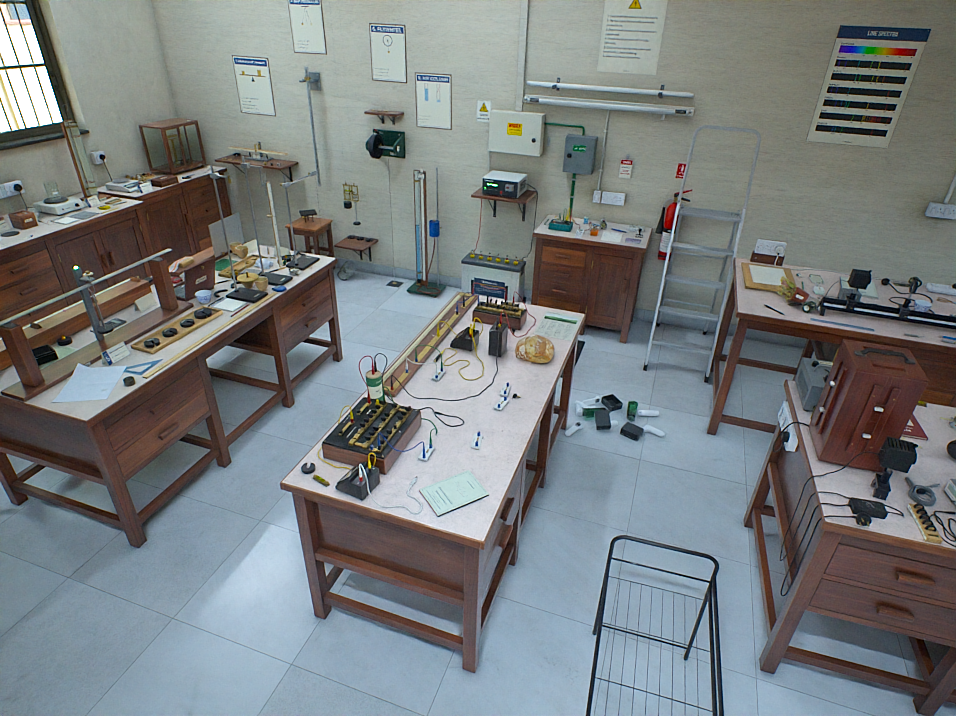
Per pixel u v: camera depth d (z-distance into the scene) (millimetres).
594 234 4510
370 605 2653
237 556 2861
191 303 3347
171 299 3238
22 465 3358
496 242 5241
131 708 2244
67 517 3040
